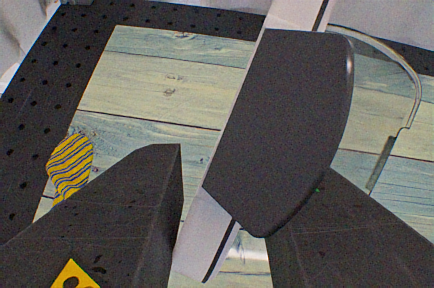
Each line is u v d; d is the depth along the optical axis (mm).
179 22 586
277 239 66
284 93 52
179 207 92
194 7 616
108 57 520
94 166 412
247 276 354
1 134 427
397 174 443
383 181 435
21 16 505
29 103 461
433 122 506
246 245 374
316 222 57
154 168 79
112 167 79
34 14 529
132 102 474
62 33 550
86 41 542
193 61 529
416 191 430
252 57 66
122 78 497
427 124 502
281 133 51
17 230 357
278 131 51
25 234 53
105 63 512
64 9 589
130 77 500
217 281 348
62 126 444
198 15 602
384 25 600
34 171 402
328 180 72
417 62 594
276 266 66
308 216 59
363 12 596
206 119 468
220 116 473
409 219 405
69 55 521
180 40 555
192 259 74
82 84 488
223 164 62
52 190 388
